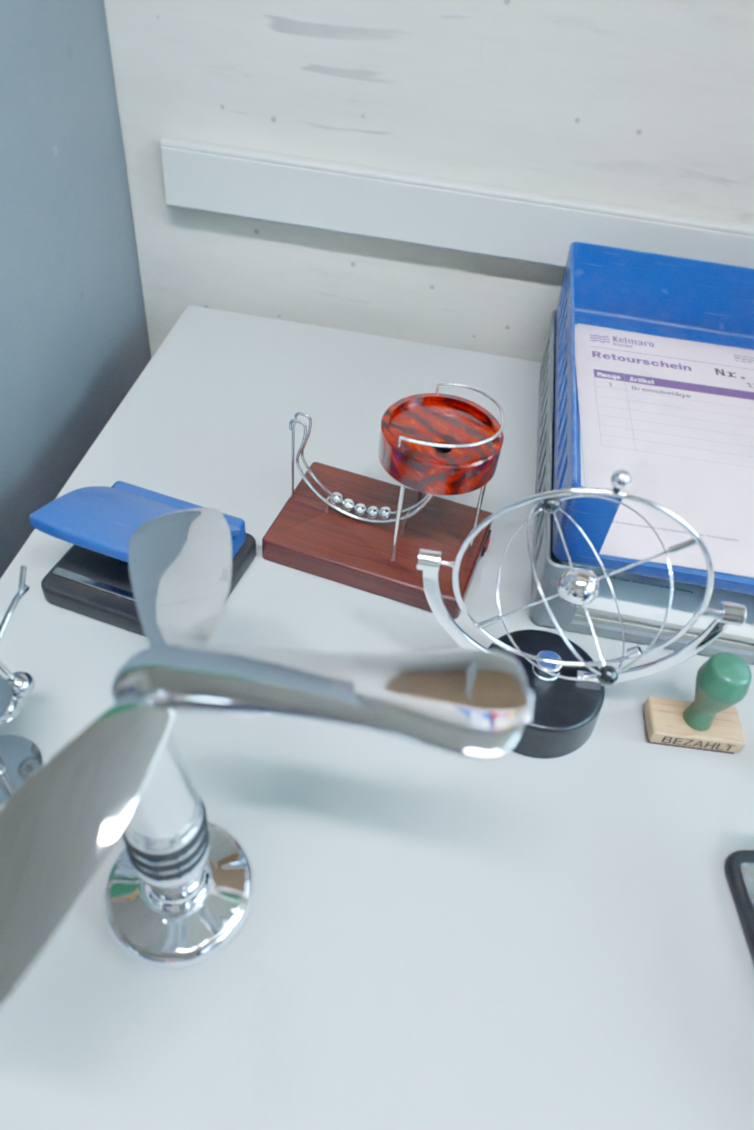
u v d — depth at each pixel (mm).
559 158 704
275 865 431
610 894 436
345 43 669
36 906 241
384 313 836
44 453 710
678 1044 387
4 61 555
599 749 499
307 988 391
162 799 320
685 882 444
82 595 529
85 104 673
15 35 562
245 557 567
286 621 549
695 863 452
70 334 718
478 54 659
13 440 655
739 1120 368
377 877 431
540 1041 383
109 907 396
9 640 518
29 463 687
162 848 342
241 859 418
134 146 757
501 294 800
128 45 697
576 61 651
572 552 508
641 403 646
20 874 245
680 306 729
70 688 497
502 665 255
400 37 660
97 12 666
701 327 738
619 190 714
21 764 458
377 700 248
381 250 789
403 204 734
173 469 648
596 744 501
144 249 829
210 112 725
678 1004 400
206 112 725
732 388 673
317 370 765
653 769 492
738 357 710
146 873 359
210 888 403
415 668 256
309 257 806
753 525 552
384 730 244
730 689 457
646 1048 385
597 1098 369
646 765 494
